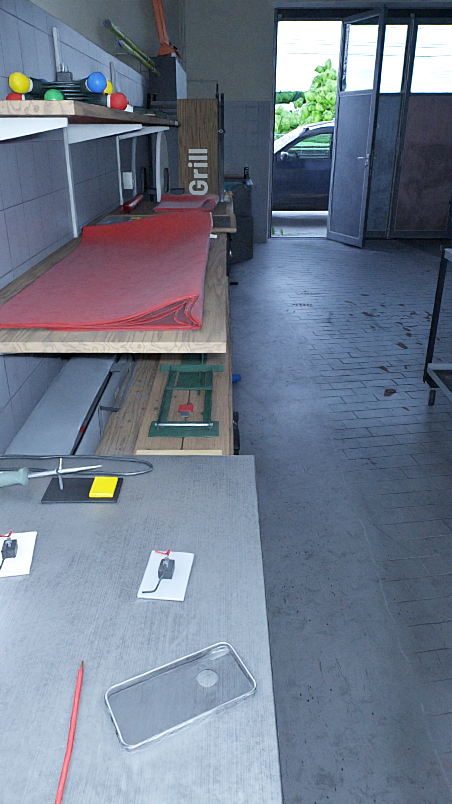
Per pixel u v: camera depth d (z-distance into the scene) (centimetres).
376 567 206.3
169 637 68.2
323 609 188.2
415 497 245.8
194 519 89.0
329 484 254.8
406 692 160.4
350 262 685.6
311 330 451.6
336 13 725.0
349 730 150.2
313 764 142.2
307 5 710.8
